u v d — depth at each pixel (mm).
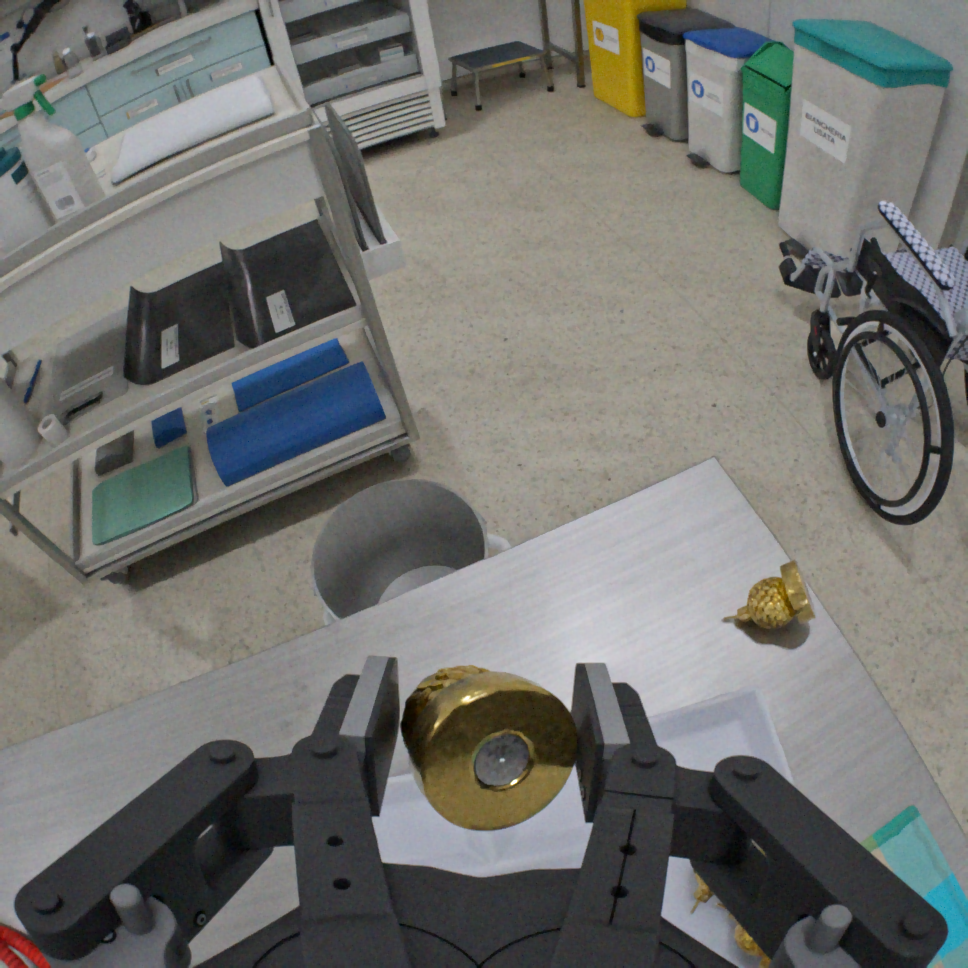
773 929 84
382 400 1503
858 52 1253
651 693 356
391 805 324
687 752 326
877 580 1287
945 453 1031
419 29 2121
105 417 1124
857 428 1523
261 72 1087
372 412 1439
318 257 1311
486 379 1737
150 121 1010
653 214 2117
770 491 1450
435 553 1298
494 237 2113
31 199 755
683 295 1858
